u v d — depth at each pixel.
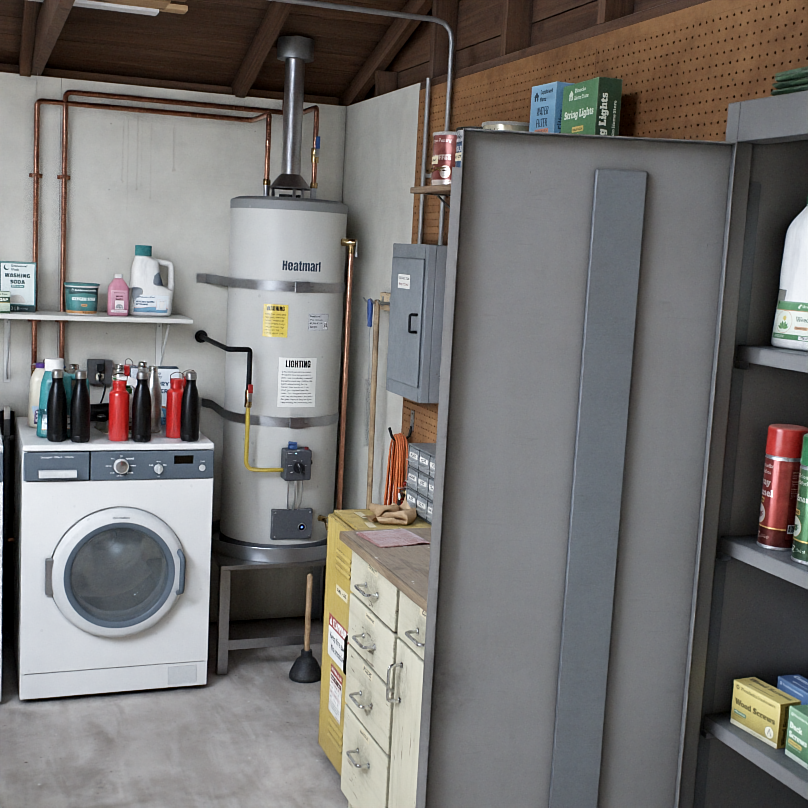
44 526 4.124
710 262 1.798
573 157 1.783
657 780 1.908
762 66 2.416
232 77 4.933
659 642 1.878
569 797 1.902
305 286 4.540
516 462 1.846
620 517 1.841
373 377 4.504
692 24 2.651
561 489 1.850
